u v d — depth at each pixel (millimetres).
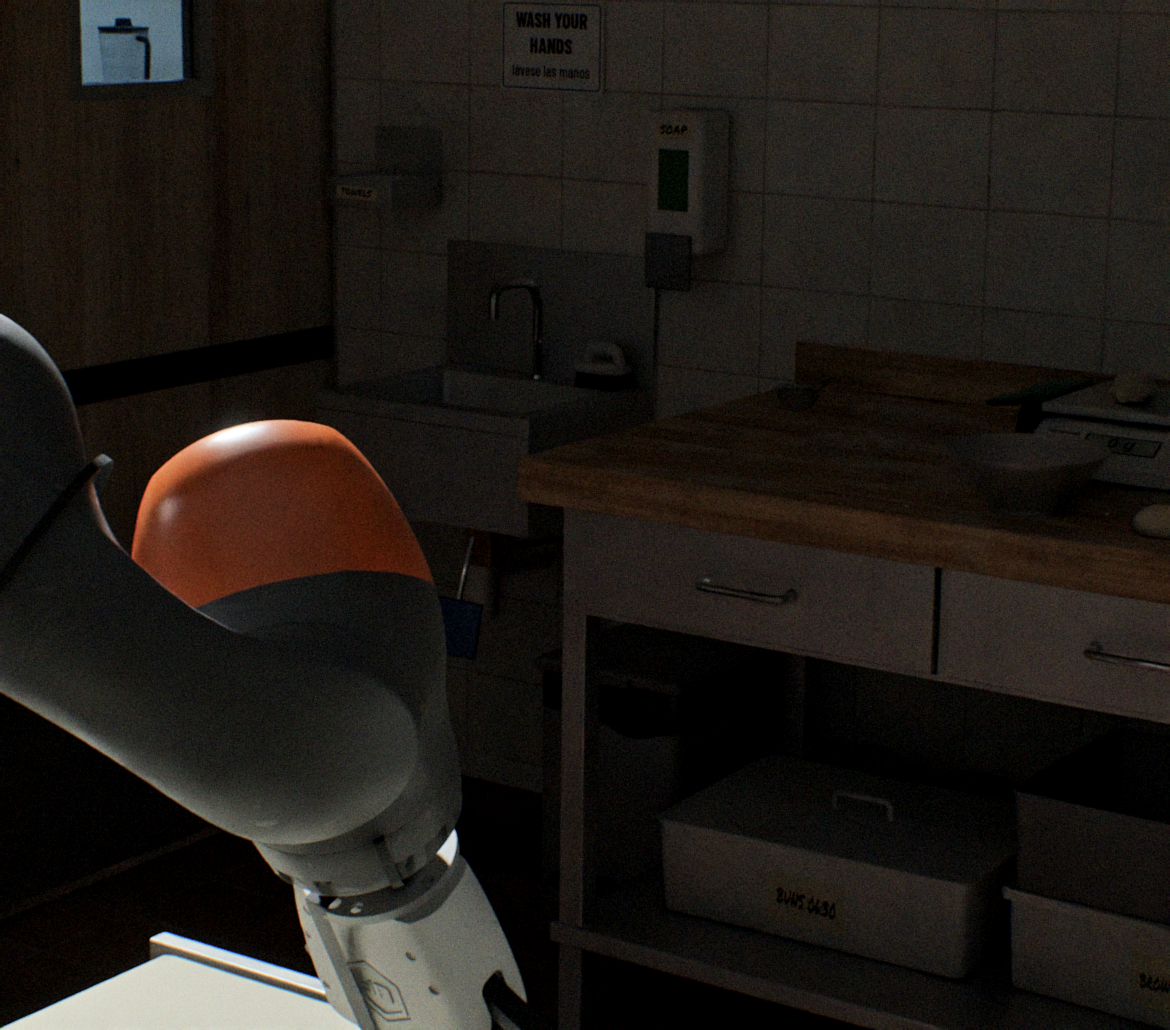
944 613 3217
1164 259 3773
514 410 4405
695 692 3995
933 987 3459
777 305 4162
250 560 1039
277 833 1050
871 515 3209
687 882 3690
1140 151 3767
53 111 4084
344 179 4441
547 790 4138
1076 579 3063
